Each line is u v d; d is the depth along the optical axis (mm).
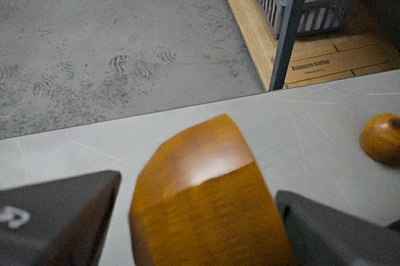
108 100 1635
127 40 1850
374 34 1525
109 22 1928
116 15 1959
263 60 1452
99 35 1873
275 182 394
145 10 1978
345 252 60
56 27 1913
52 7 2005
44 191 71
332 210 85
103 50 1812
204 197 77
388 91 461
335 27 1513
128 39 1854
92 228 69
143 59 1774
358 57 1432
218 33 1868
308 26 1550
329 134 427
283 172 400
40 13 1978
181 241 76
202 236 75
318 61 1424
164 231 79
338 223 75
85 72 1732
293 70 1399
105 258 352
